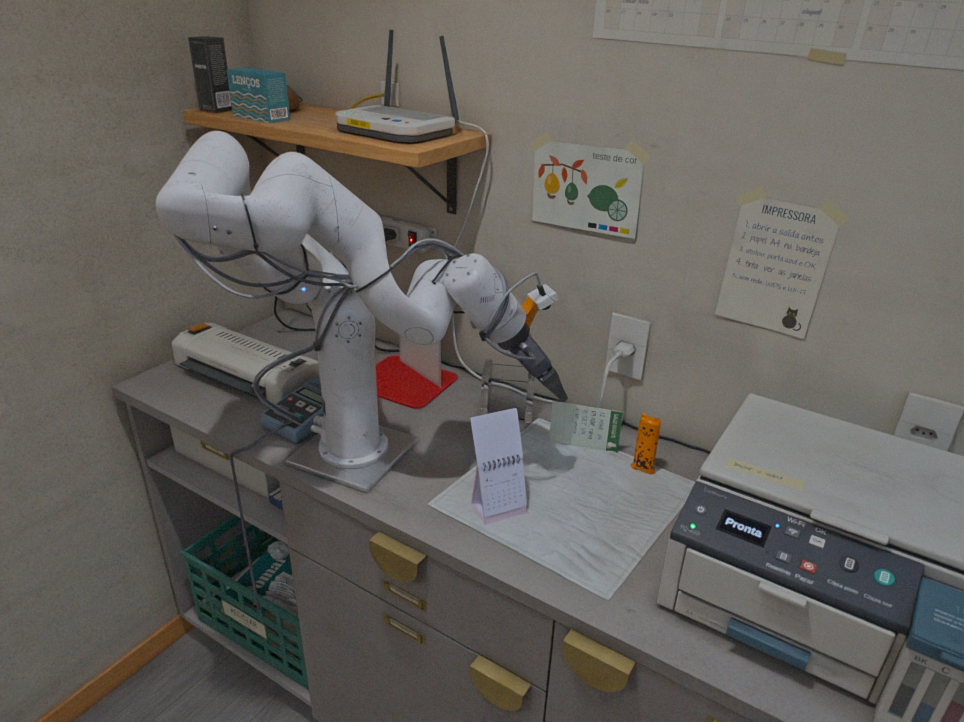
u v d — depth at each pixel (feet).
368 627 4.307
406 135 3.968
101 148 4.445
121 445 5.175
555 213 4.327
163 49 4.598
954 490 3.140
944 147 3.151
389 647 4.265
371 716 4.746
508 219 4.545
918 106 3.143
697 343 4.171
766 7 3.306
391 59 4.372
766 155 3.561
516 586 3.402
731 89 3.529
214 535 5.805
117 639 5.652
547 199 4.325
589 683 3.258
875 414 3.774
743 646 3.134
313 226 3.195
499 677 3.672
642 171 3.938
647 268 4.155
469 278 3.350
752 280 3.842
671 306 4.168
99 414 4.956
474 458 4.290
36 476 4.700
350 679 4.701
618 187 4.049
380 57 4.588
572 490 4.041
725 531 3.047
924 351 3.523
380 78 4.653
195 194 2.935
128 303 4.900
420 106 4.569
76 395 4.773
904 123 3.196
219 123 4.576
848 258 3.544
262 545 6.360
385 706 4.585
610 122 3.930
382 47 4.549
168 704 5.623
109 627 5.553
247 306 5.796
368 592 4.155
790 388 3.972
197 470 5.141
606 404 4.701
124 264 4.794
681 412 4.414
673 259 4.046
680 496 4.027
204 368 4.953
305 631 4.780
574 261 4.403
